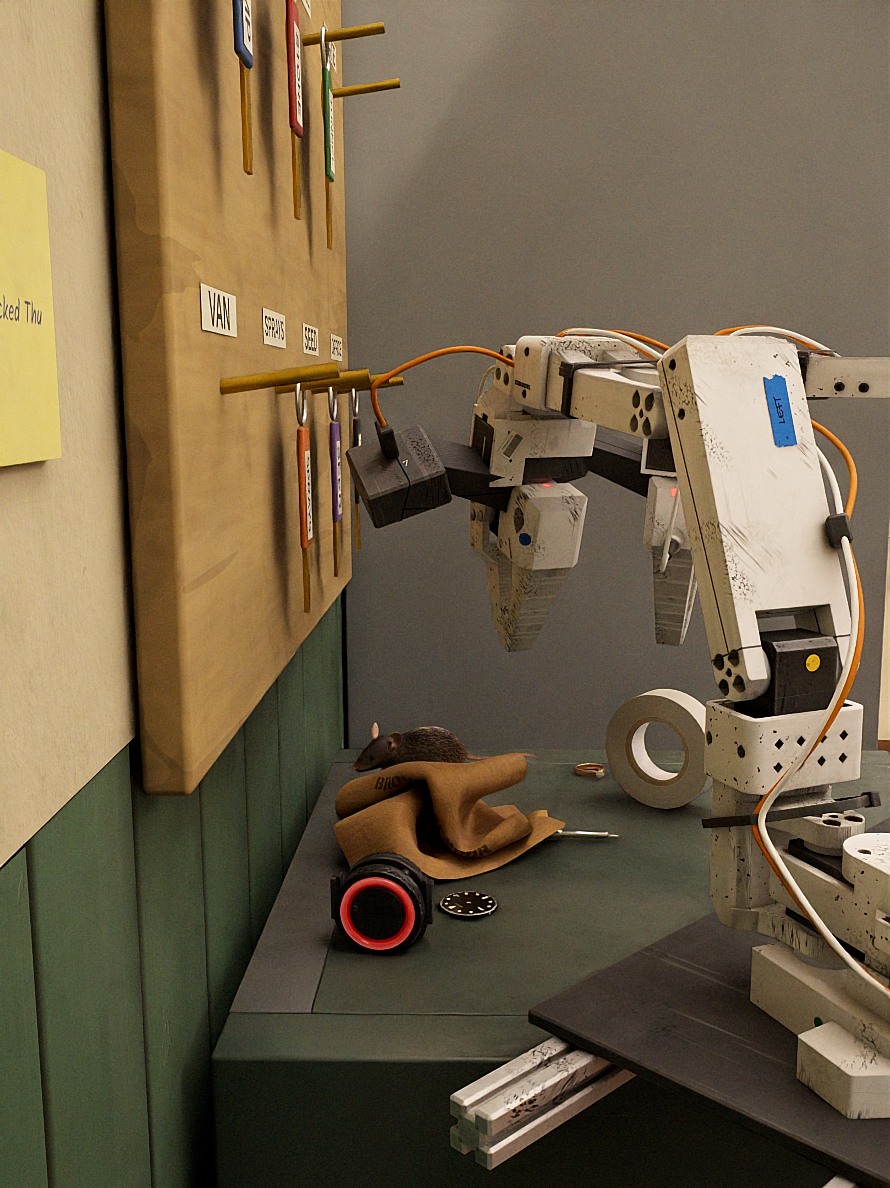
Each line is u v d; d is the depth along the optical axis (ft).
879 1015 1.340
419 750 2.603
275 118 1.901
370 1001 1.696
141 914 1.416
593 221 3.139
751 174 3.108
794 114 3.081
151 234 1.262
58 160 1.132
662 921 1.948
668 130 3.097
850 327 3.164
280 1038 1.600
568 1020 1.471
